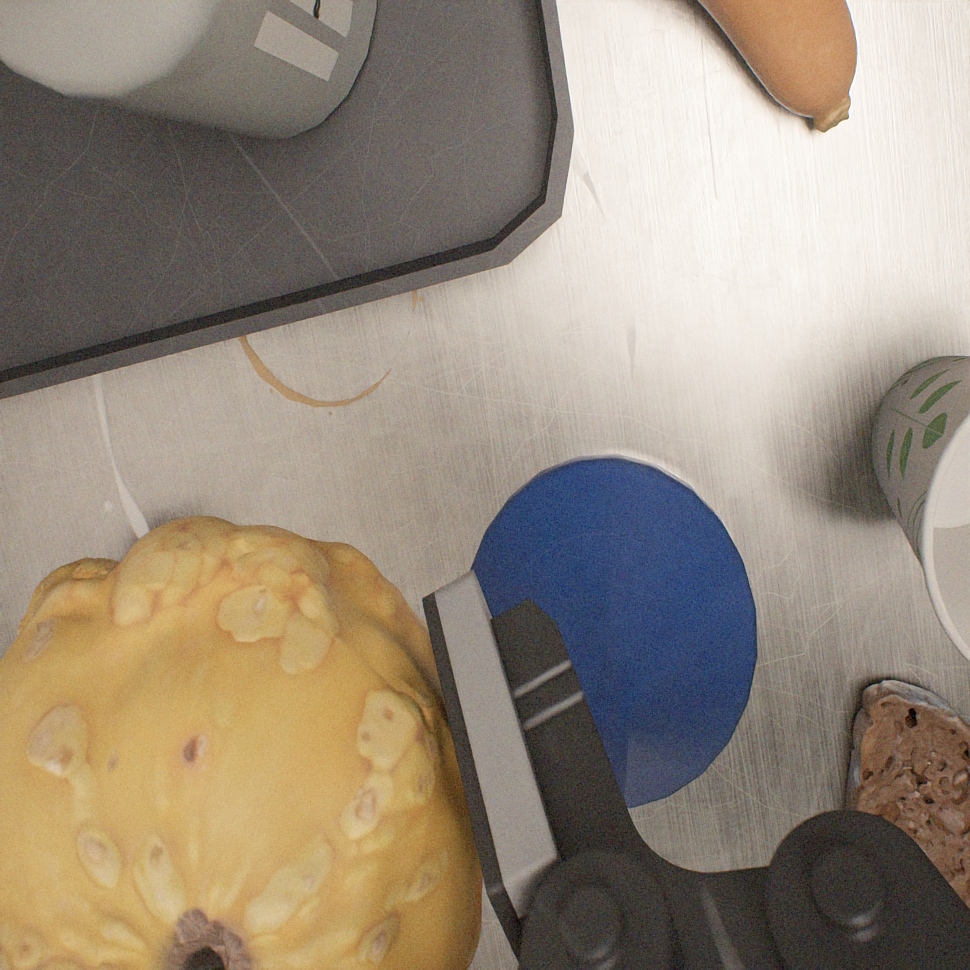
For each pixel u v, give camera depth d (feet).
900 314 1.185
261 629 0.316
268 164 1.244
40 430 1.369
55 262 1.307
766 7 1.025
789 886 0.231
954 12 1.118
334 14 1.025
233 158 1.249
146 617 0.321
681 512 1.212
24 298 1.323
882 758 1.236
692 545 1.200
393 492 1.315
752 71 1.158
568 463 1.250
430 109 1.203
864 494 1.229
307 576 0.335
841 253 1.181
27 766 0.299
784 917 0.226
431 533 1.318
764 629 1.278
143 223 1.281
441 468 1.299
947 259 1.166
